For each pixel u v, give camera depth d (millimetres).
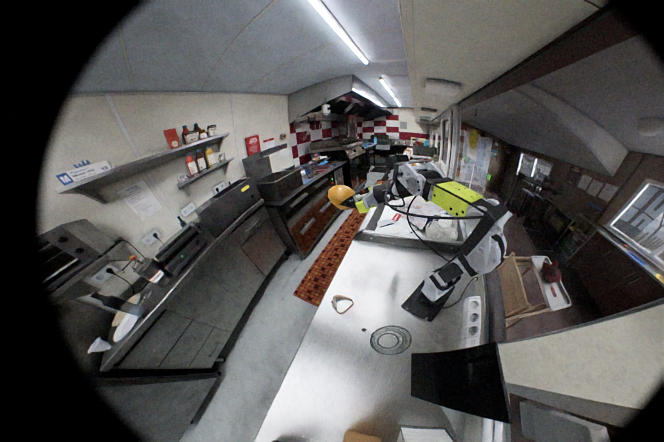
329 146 1995
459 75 266
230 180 989
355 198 368
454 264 267
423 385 127
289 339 711
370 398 124
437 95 648
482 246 198
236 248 778
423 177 274
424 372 161
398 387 156
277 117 1272
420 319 374
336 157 2094
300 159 2162
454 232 674
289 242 1356
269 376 325
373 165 4573
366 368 222
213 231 540
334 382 166
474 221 191
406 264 581
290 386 120
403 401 110
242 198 793
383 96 2161
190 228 363
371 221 828
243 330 615
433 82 393
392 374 200
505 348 135
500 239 188
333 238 1828
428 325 349
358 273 551
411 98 2173
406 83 1266
